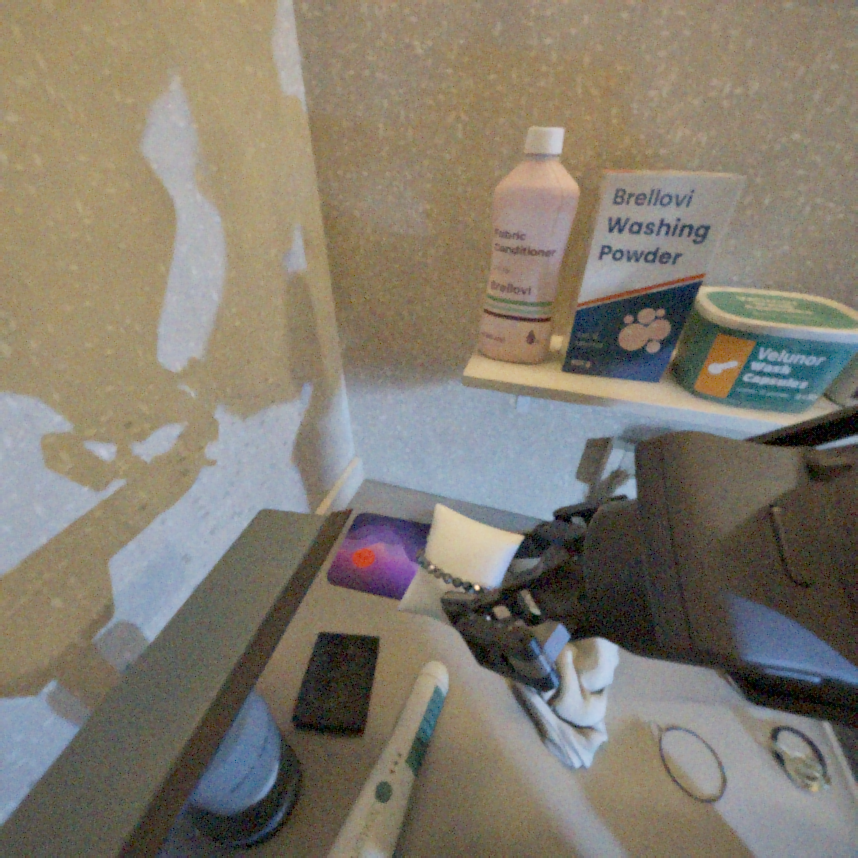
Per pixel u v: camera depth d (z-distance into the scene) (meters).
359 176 0.482
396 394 0.659
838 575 0.107
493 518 0.723
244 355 0.431
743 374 0.363
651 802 0.411
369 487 0.785
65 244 0.255
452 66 0.397
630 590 0.162
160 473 0.355
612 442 0.573
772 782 0.425
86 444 0.290
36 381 0.254
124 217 0.287
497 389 0.427
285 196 0.449
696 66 0.349
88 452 0.292
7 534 0.253
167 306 0.332
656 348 0.396
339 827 0.393
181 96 0.311
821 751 0.448
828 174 0.363
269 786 0.344
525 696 0.466
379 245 0.523
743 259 0.418
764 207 0.389
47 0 0.226
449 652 0.530
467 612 0.238
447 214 0.477
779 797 0.415
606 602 0.171
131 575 0.346
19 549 0.261
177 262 0.334
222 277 0.383
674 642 0.100
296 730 0.457
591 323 0.397
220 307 0.387
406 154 0.453
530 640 0.175
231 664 0.227
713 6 0.327
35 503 0.265
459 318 0.549
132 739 0.201
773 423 0.362
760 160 0.371
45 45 0.228
